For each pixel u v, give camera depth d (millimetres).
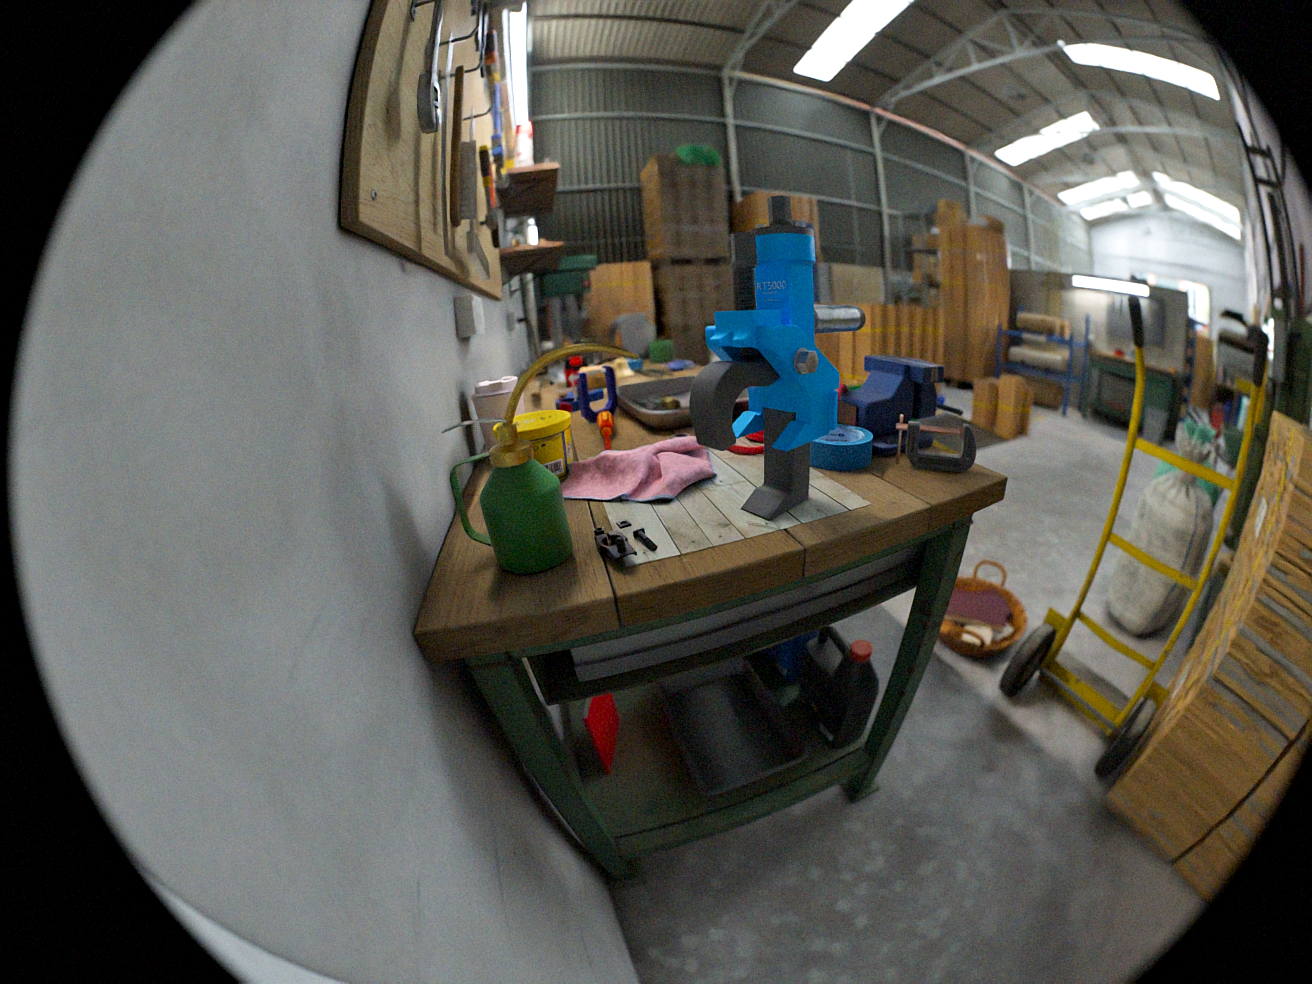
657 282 5931
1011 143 6448
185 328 74
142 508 52
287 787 83
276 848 54
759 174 6288
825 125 6235
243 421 121
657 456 567
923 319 3510
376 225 245
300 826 75
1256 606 190
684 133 5668
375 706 189
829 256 7225
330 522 198
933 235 6971
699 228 5340
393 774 173
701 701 936
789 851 670
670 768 760
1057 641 832
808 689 828
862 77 5322
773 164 6280
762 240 352
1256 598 193
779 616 516
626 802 680
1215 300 5300
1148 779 343
